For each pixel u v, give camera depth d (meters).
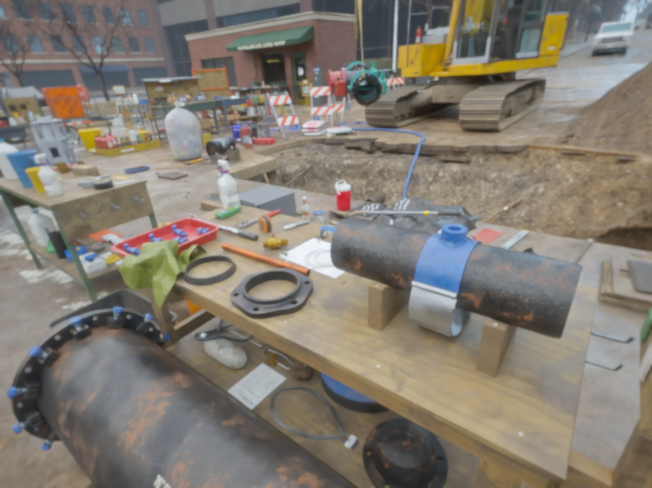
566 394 0.793
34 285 3.032
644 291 2.241
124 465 1.015
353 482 1.179
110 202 2.506
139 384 1.194
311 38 15.106
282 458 0.959
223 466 0.927
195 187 5.416
